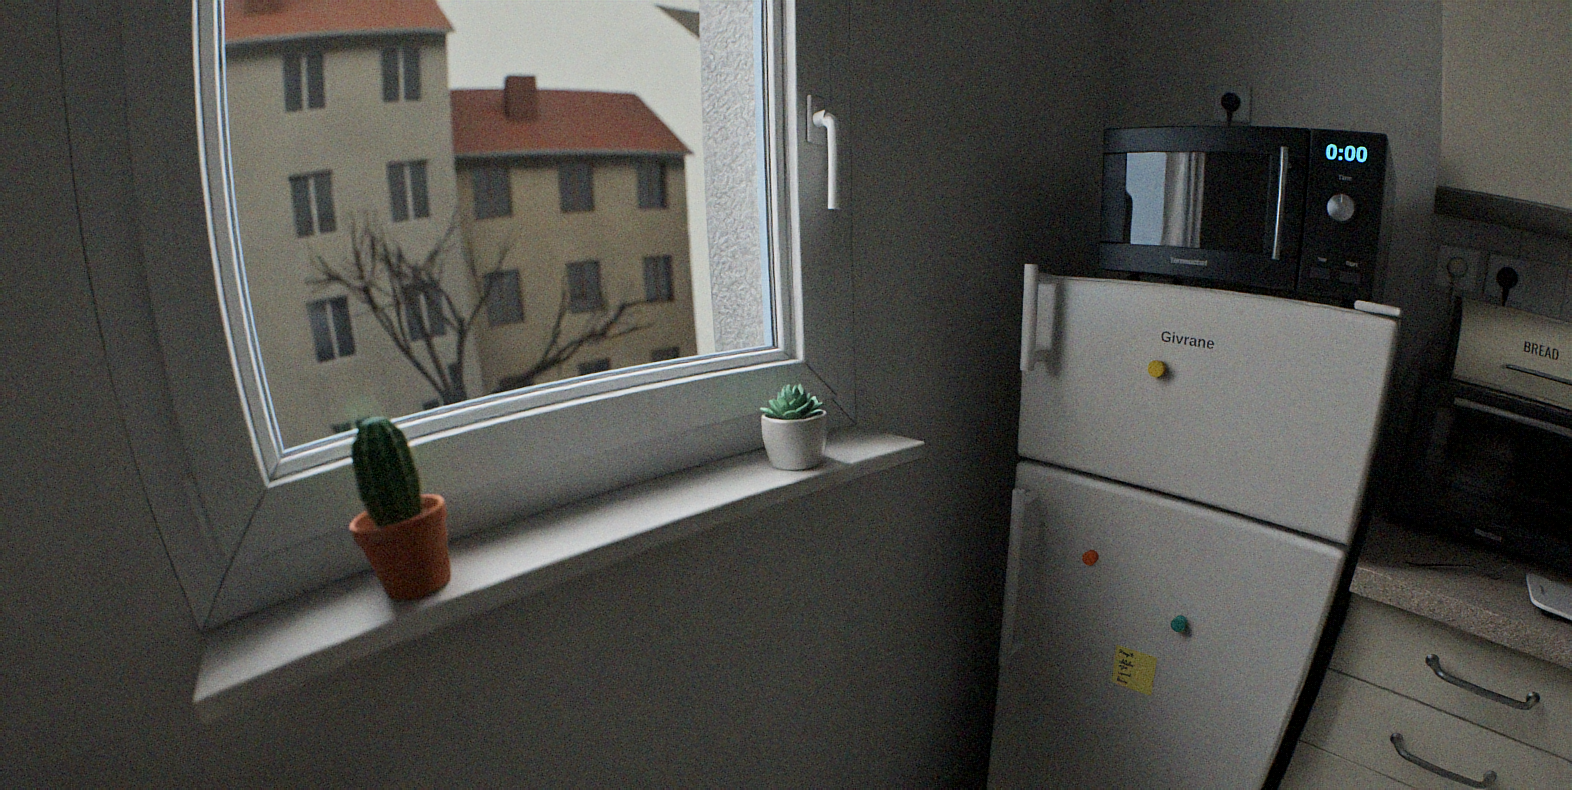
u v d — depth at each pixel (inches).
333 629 17.66
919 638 52.51
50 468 11.41
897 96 33.06
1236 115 42.15
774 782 44.73
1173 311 31.73
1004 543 57.91
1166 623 38.68
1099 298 34.41
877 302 37.73
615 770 34.14
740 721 40.41
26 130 7.52
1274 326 28.30
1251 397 30.48
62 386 11.13
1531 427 26.84
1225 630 35.93
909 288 39.28
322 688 21.24
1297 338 27.71
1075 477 40.06
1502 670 26.21
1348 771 34.39
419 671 24.45
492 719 27.74
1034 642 46.85
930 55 33.54
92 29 7.74
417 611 18.96
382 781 24.08
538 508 26.75
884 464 34.13
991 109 38.98
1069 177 48.19
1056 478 40.89
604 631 31.23
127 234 11.36
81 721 13.48
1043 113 43.11
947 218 39.60
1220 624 36.05
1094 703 44.76
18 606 11.17
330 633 17.43
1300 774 36.89
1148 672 40.69
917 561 49.02
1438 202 31.24
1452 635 27.91
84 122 8.84
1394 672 30.85
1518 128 22.36
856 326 37.17
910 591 49.56
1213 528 34.51
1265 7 36.71
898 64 32.19
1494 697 25.58
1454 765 29.28
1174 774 41.69
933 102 35.15
